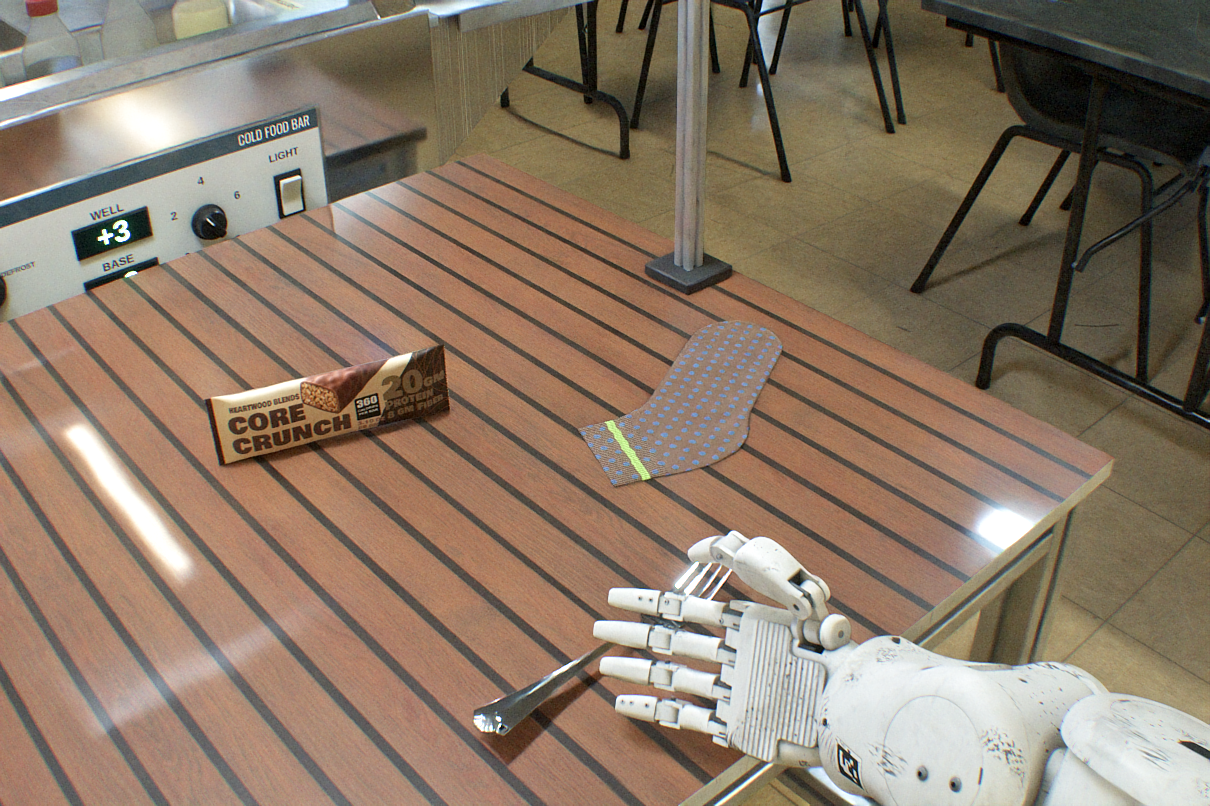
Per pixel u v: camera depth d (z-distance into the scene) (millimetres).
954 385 1005
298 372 1038
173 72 1214
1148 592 1827
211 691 729
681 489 895
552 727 706
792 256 2799
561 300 1135
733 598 797
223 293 1161
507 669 746
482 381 1022
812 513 869
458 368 1039
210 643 765
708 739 696
